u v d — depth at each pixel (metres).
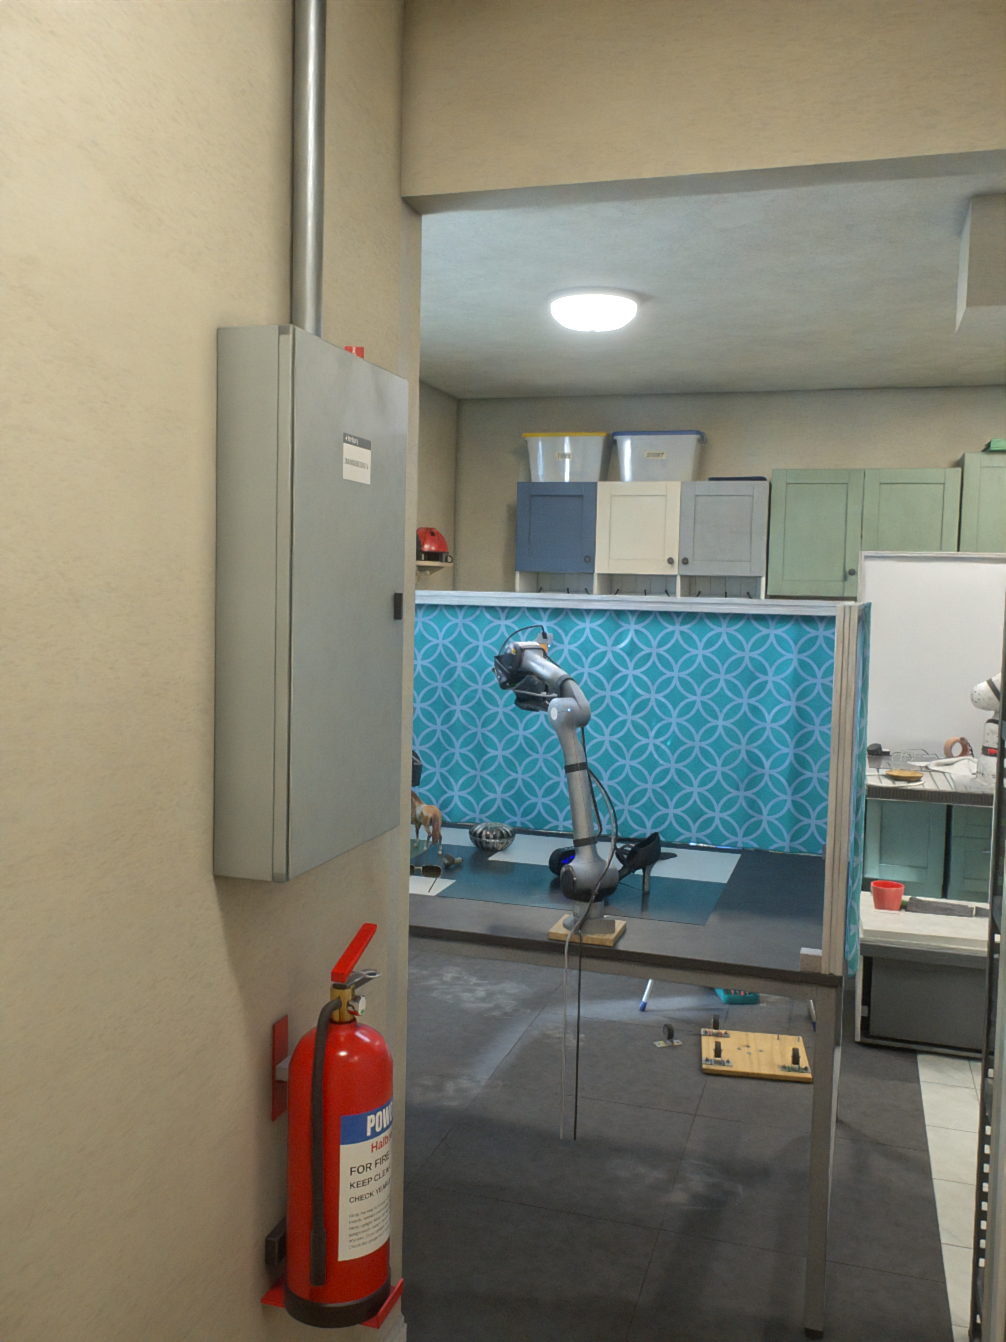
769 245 3.545
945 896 5.645
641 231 3.435
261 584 1.430
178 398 1.355
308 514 1.451
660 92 1.832
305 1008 1.746
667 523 5.903
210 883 1.469
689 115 1.821
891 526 5.622
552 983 4.296
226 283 1.446
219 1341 1.544
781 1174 2.935
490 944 2.452
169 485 1.345
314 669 1.486
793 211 3.225
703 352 5.154
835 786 2.213
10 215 1.082
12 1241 1.145
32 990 1.156
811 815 3.262
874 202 3.138
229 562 1.441
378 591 1.673
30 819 1.142
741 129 1.800
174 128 1.327
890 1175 2.946
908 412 5.922
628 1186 2.856
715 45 1.804
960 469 5.512
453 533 6.633
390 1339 2.128
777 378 5.739
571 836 3.416
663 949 2.366
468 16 1.913
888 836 5.568
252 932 1.579
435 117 1.939
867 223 3.316
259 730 1.442
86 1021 1.241
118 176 1.232
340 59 1.725
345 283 1.772
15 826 1.122
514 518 6.550
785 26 1.773
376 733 1.688
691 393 6.229
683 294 4.153
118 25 1.223
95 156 1.195
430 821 3.132
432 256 3.749
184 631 1.388
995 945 2.268
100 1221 1.281
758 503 5.769
